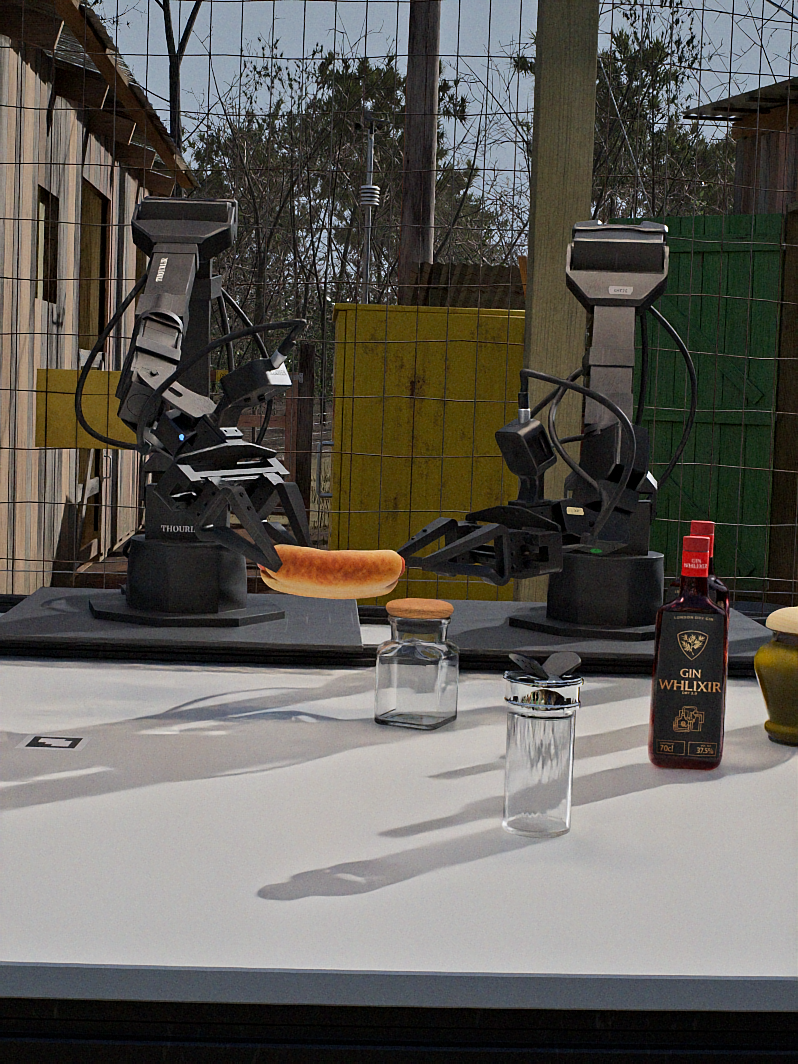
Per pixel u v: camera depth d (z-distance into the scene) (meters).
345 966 0.821
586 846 1.055
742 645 1.757
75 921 0.872
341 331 4.164
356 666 1.698
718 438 8.451
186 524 1.821
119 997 0.811
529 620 1.824
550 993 0.821
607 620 1.806
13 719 1.375
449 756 1.300
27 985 0.808
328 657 1.698
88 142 8.878
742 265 8.328
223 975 0.812
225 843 1.032
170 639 1.659
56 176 7.859
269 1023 0.826
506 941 0.867
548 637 1.765
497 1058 0.833
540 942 0.867
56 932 0.854
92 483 9.663
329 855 1.014
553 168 2.688
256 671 1.647
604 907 0.930
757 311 8.296
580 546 1.569
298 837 1.052
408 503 4.209
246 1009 0.825
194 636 1.683
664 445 8.626
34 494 7.558
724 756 1.334
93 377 2.789
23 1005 0.819
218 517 1.820
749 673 1.719
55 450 8.124
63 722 1.371
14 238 6.843
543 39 2.669
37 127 7.287
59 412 2.791
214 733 1.352
